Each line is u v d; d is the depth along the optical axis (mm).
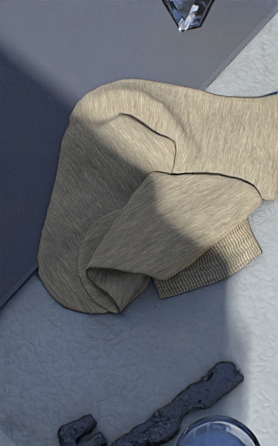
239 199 694
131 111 747
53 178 727
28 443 635
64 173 724
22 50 786
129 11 801
